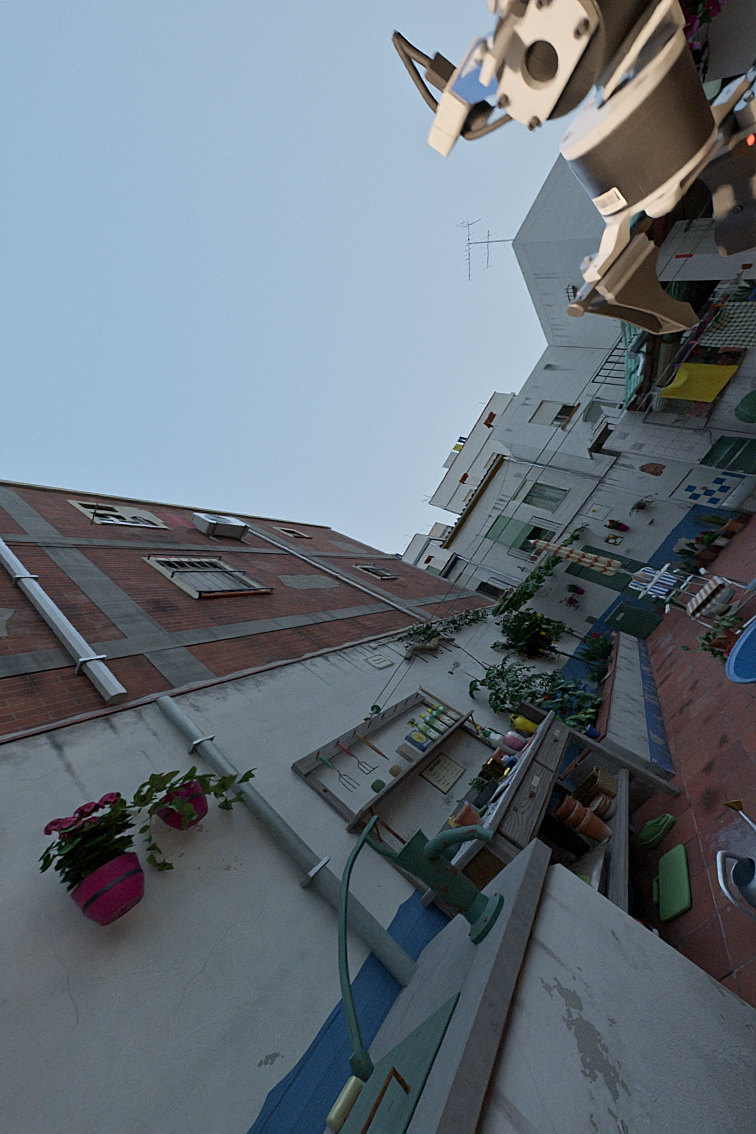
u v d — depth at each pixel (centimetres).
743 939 125.3
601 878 157.2
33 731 178.3
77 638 247.4
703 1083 75.0
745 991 113.1
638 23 16.9
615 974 89.7
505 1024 75.5
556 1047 73.2
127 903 119.7
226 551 567.5
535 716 266.8
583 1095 67.9
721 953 128.4
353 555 856.6
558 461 1100.0
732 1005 91.3
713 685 292.4
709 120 19.3
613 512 788.1
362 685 315.7
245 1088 99.6
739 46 166.4
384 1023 118.0
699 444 560.7
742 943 124.6
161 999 110.2
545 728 240.1
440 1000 92.4
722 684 279.7
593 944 95.0
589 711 313.4
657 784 228.8
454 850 165.0
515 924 92.4
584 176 21.7
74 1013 102.7
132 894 120.6
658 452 587.5
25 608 278.4
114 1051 98.7
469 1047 68.4
